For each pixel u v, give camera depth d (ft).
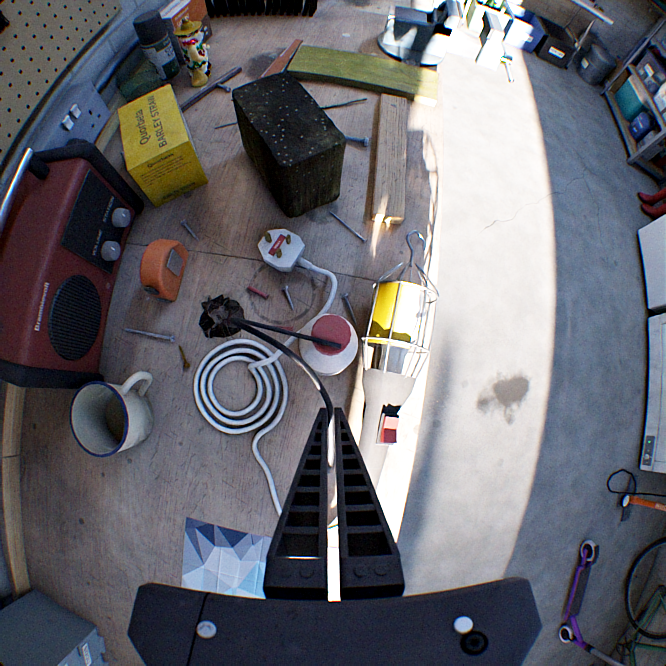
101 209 1.099
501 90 5.553
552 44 5.444
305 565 0.309
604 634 3.584
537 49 5.962
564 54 5.580
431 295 1.454
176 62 1.538
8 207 0.728
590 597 3.800
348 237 1.478
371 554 0.376
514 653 0.175
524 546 3.998
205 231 1.446
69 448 1.229
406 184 1.548
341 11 1.847
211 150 1.528
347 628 0.226
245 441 1.302
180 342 1.354
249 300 1.403
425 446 4.213
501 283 4.681
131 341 1.340
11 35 0.496
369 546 0.368
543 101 5.641
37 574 1.057
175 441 1.281
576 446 4.313
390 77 1.623
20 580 0.957
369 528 0.362
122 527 1.186
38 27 0.604
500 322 4.572
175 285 1.336
